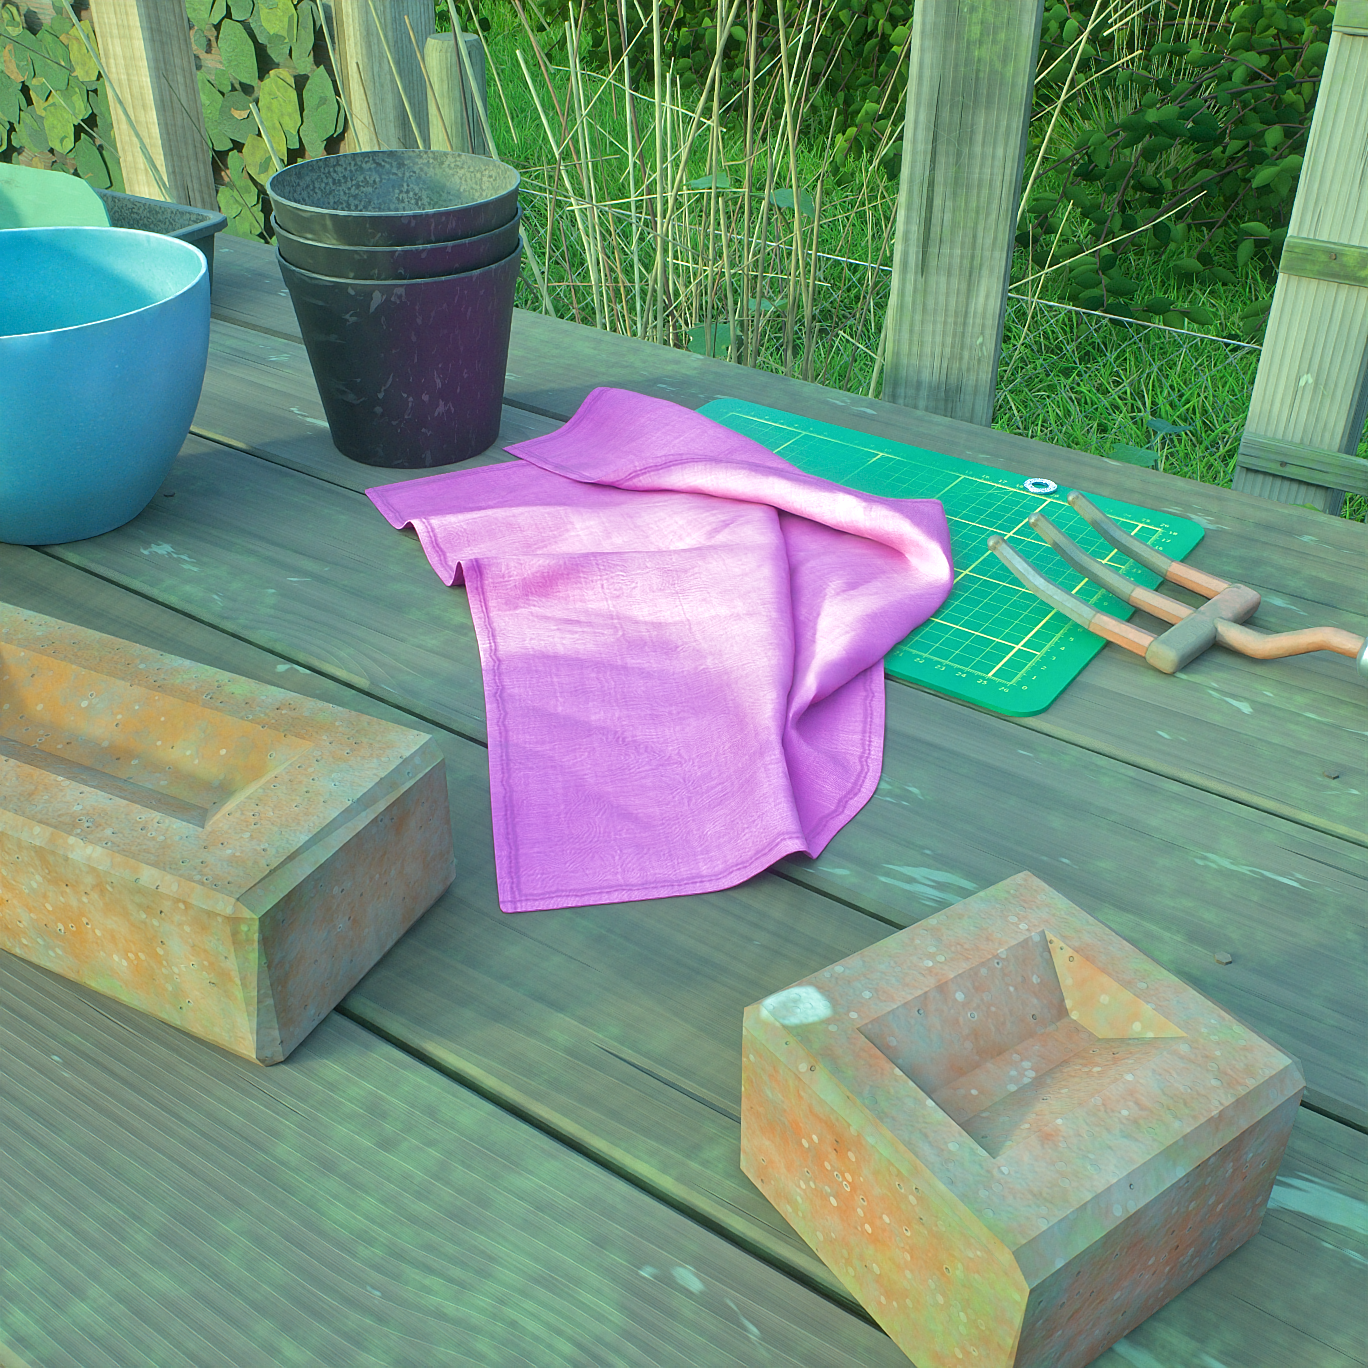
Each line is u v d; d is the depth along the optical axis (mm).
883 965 415
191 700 522
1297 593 730
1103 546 763
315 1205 425
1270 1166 397
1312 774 605
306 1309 397
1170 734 627
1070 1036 410
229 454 853
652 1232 419
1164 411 3745
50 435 689
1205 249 4846
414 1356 386
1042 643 682
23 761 493
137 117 1725
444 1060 474
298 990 463
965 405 1167
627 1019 487
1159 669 664
